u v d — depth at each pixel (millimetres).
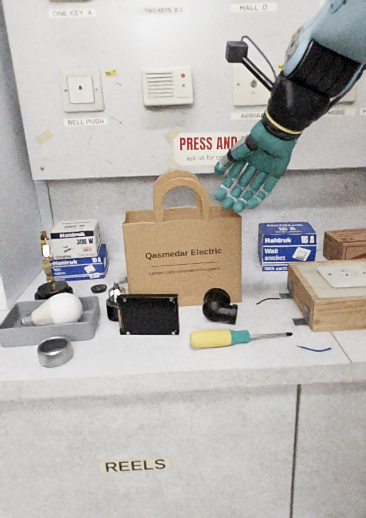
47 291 766
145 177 943
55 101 815
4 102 795
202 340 610
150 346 635
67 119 827
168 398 600
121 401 598
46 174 863
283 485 669
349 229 968
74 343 651
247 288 825
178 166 867
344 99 829
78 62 793
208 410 610
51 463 633
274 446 639
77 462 634
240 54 507
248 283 848
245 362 587
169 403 603
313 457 650
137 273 728
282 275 881
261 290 813
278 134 525
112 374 571
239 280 753
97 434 617
